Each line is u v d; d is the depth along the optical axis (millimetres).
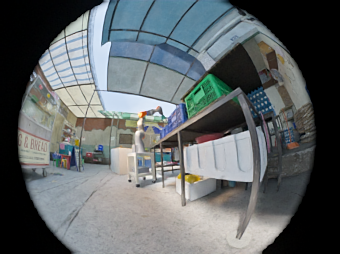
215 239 162
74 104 2400
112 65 1461
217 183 1027
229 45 764
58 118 1691
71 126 2275
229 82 528
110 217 356
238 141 311
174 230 313
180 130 779
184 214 486
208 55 1330
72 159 1371
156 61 1694
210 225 294
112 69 1562
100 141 4137
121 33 650
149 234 272
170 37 1076
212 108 402
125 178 1647
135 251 118
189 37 1022
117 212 450
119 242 151
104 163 3977
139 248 146
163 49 1394
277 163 378
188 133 990
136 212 510
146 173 1350
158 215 493
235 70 381
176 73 2086
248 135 259
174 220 422
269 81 893
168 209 584
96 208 397
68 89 1419
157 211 553
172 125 1052
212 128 827
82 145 3497
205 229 271
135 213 493
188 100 857
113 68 1546
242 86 523
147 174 1339
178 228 329
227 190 718
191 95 720
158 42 1184
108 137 4420
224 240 128
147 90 2460
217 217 351
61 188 344
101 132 4264
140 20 464
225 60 329
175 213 514
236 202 431
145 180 1596
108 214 384
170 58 1638
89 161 3447
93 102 2822
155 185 1292
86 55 782
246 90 556
